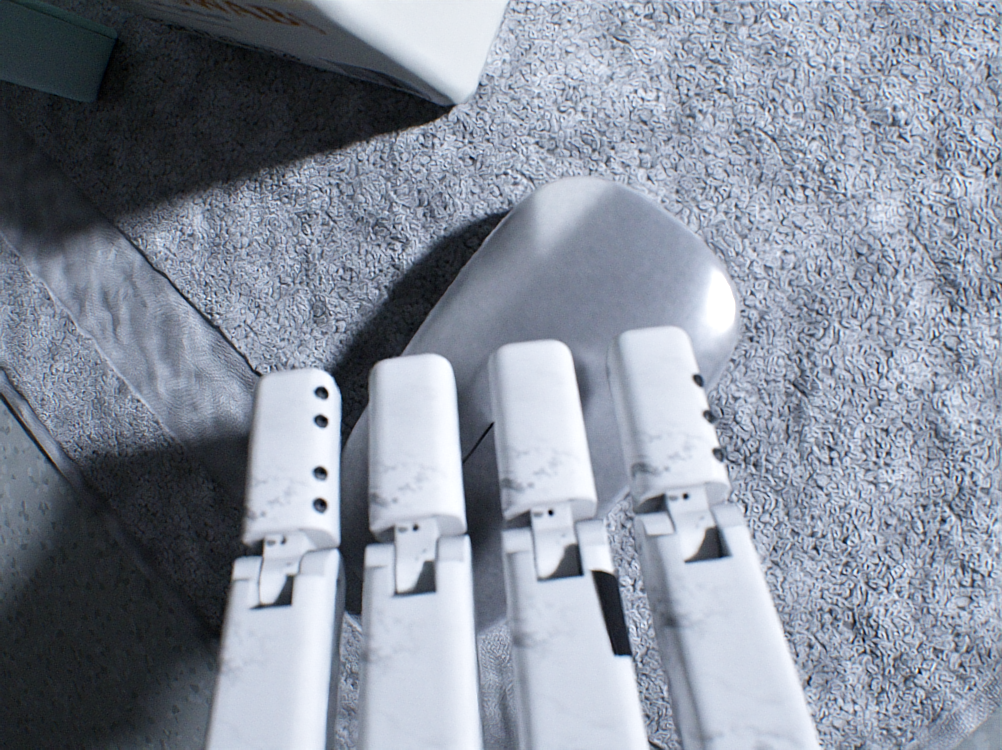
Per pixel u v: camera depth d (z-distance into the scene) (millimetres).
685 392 112
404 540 105
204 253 200
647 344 117
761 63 145
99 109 212
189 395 206
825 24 140
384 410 114
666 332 118
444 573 98
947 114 133
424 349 155
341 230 184
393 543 106
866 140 139
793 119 144
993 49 129
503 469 109
